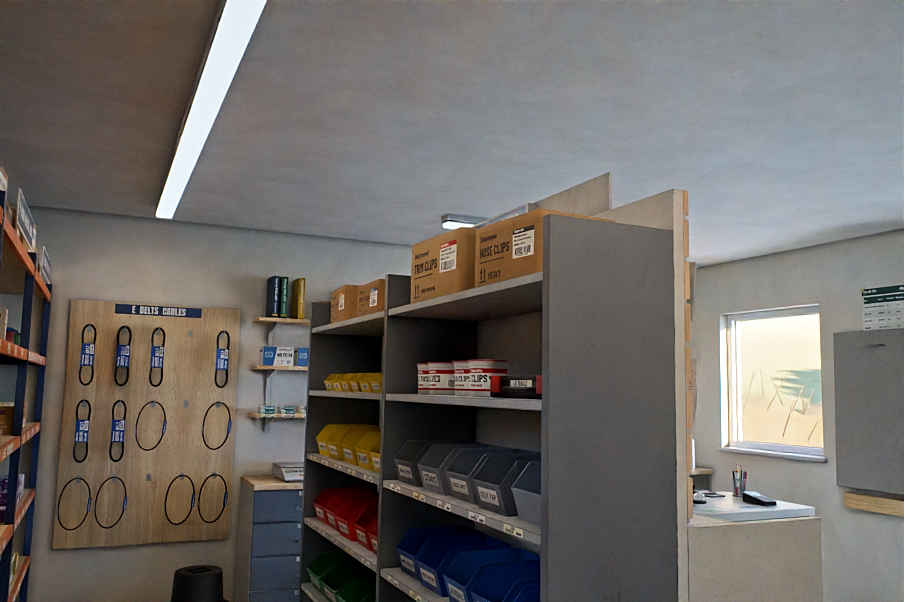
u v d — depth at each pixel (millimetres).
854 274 4864
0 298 4349
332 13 2082
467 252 2152
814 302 5124
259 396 4910
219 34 2078
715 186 3737
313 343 3439
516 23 2117
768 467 5384
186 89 2642
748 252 5452
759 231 4744
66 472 4388
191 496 4660
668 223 1788
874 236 4754
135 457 4548
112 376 4536
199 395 4734
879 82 2463
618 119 2846
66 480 4384
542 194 3958
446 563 2133
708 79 2467
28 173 3759
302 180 3783
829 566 4890
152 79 2561
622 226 1708
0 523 3226
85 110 2867
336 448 3070
